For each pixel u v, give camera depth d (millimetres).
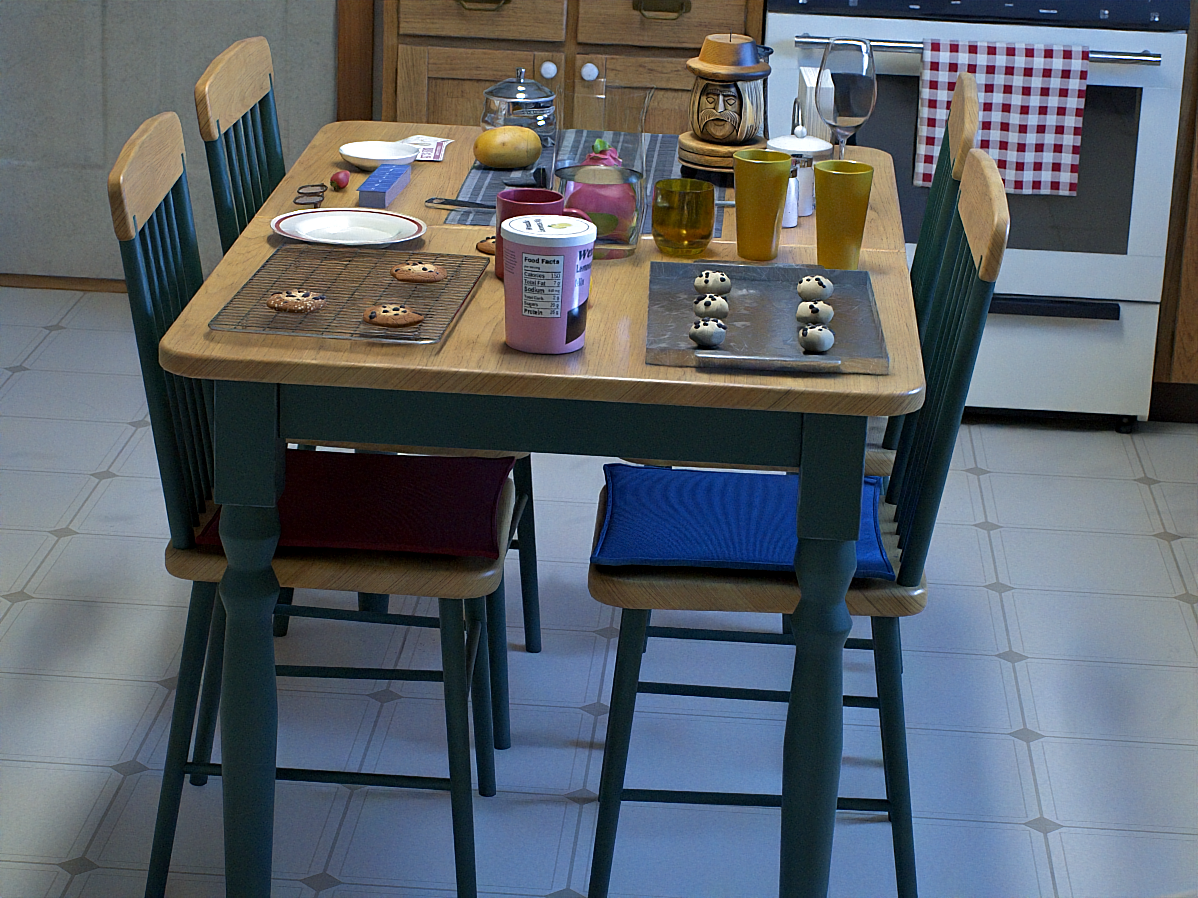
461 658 3562
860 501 3308
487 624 4106
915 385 3240
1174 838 3946
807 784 3415
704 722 4261
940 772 4124
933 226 4113
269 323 3312
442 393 3318
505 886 3735
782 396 3215
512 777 4053
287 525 3550
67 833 3832
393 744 4144
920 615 4705
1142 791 4088
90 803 3921
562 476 5302
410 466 3770
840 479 3301
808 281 3546
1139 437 5660
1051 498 5289
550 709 4285
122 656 4414
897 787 3581
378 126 4441
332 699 4289
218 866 3758
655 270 3645
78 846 3797
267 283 3482
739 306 3523
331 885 3719
